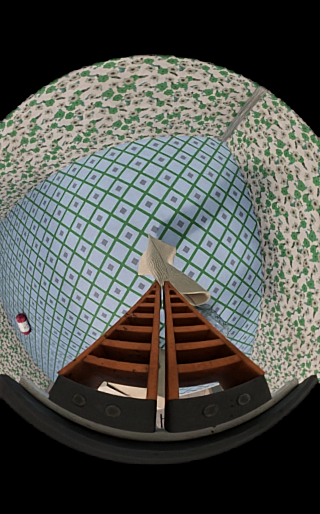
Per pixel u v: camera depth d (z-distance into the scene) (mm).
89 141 251
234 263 369
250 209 347
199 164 330
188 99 130
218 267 370
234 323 398
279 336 253
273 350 265
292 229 200
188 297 133
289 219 202
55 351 418
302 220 153
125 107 154
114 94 95
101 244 359
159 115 205
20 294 380
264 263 359
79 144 245
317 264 120
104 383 184
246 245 363
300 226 166
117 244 360
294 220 183
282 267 267
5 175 141
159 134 299
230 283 377
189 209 349
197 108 164
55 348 415
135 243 360
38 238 352
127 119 205
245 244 362
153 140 316
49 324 396
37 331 404
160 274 99
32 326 402
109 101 117
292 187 148
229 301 385
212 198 345
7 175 149
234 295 383
